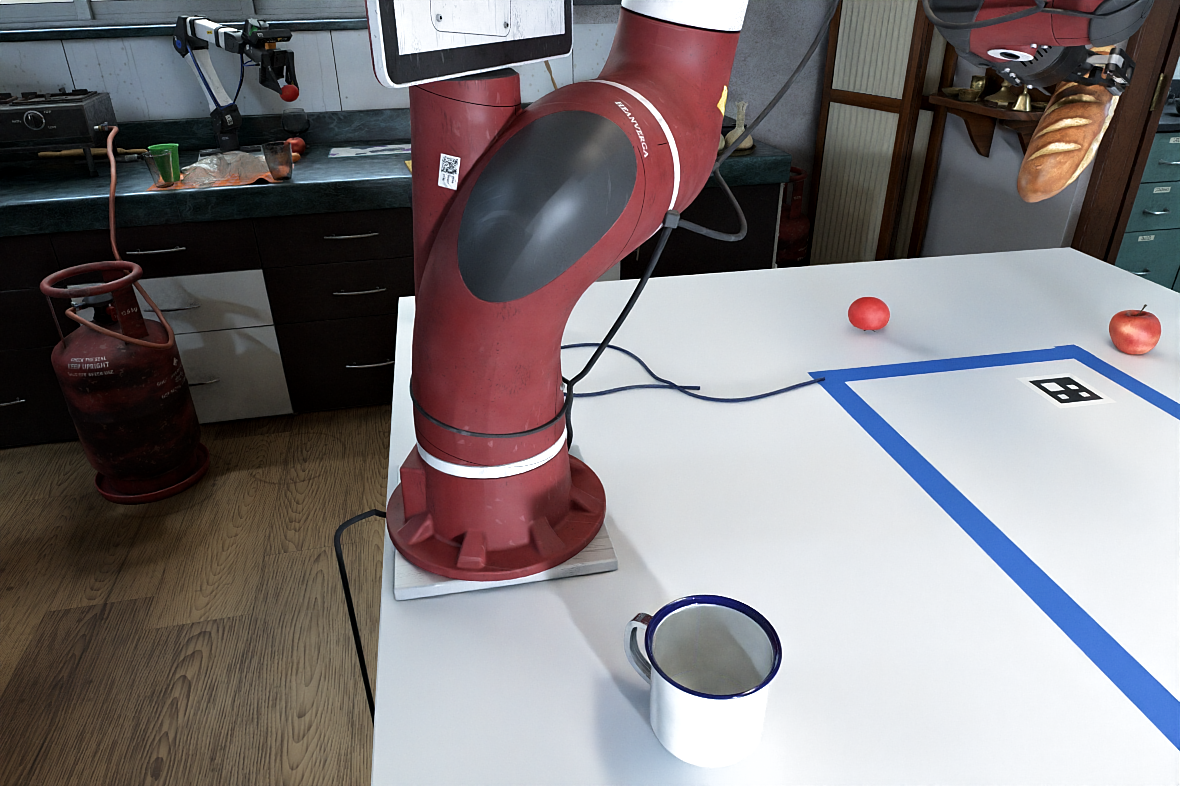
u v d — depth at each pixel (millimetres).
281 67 2387
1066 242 2400
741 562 689
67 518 2158
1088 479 797
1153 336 1034
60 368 2022
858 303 1117
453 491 655
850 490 784
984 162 2681
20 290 2262
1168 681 564
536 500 669
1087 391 968
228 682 1645
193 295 2387
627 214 541
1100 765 503
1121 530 722
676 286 1313
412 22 452
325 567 1973
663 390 980
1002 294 1272
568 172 506
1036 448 851
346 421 2634
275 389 2591
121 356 2034
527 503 664
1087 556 690
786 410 932
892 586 659
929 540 713
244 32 2363
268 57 2309
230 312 2438
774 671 479
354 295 2506
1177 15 2100
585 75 2992
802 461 833
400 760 514
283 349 2534
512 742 526
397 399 964
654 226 587
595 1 2678
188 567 1974
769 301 1249
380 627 622
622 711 548
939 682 567
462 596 653
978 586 658
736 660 552
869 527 731
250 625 1793
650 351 1083
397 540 682
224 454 2453
